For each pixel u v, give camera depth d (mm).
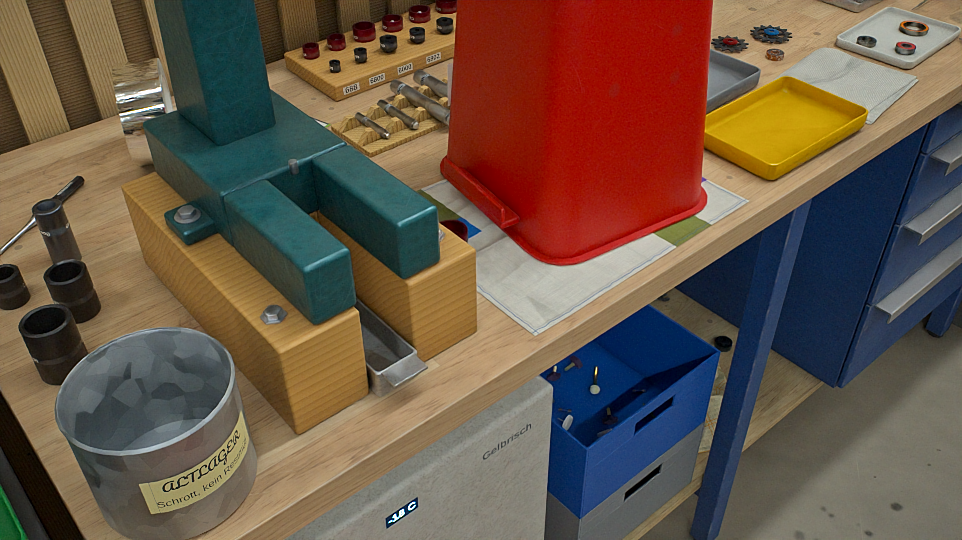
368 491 967
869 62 1260
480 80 921
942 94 1194
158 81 1003
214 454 636
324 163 777
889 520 1721
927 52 1264
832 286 1655
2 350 827
